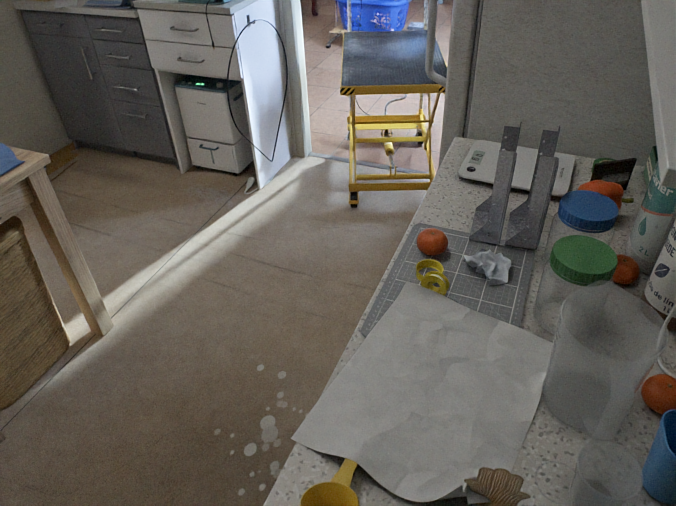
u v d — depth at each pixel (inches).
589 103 44.14
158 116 107.26
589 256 28.23
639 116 43.19
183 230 98.30
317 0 219.83
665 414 21.88
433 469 24.53
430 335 30.71
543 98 45.39
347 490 22.53
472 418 26.53
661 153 19.04
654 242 32.51
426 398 27.56
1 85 108.02
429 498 23.24
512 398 27.35
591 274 27.20
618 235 37.41
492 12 42.83
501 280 33.68
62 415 68.06
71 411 68.49
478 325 31.16
